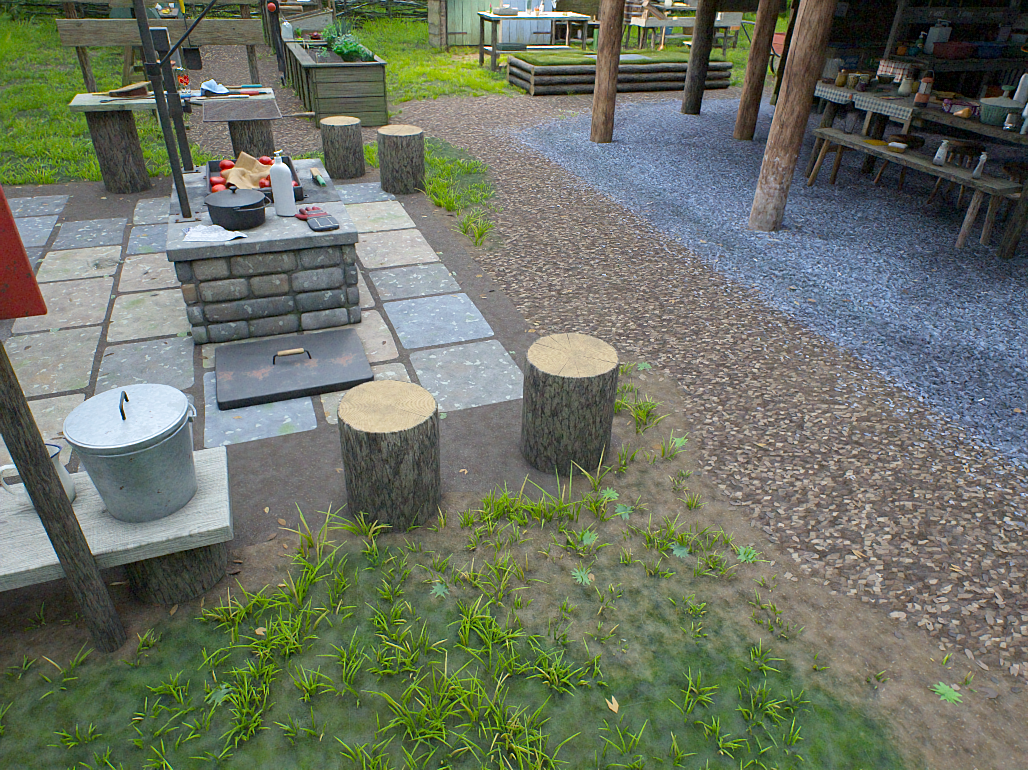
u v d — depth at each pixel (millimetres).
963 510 2488
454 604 2065
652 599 2104
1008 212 5199
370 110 7133
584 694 1832
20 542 1821
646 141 7038
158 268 4023
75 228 4509
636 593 2122
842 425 2916
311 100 7231
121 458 1750
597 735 1738
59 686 1802
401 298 3796
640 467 2638
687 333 3563
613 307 3789
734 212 5242
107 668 1849
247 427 2763
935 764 1704
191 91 5220
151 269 4008
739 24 11624
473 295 3858
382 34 13734
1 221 1339
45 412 2803
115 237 4400
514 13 10240
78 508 1934
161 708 1742
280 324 3378
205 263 3103
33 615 1984
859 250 4657
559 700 1815
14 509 1923
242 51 11365
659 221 5022
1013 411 3048
